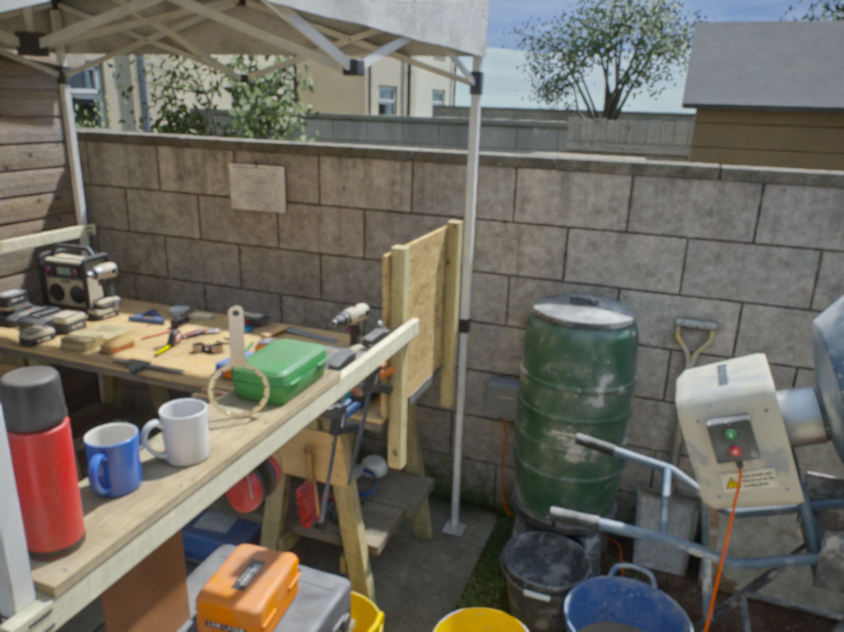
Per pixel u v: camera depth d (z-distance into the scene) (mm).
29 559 932
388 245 2985
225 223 3264
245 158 3123
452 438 3145
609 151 6524
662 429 2774
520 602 2387
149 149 3302
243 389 1433
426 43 2464
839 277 2390
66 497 920
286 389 1410
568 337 2327
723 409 1686
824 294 2422
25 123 3160
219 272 3359
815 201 2350
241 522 2767
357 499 2306
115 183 3436
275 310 3301
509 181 2714
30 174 3220
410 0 1728
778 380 2559
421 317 2309
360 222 3004
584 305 2453
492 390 2877
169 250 3433
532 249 2759
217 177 3206
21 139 3152
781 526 2579
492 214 2777
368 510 2566
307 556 2789
